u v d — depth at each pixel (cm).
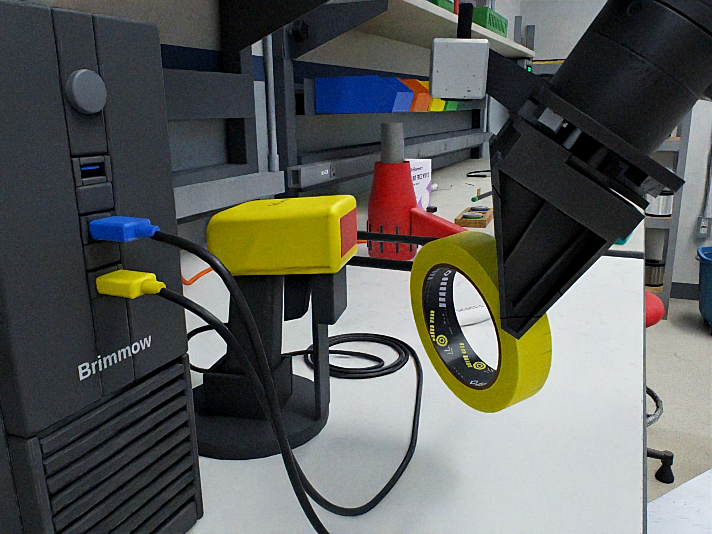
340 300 44.0
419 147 190.4
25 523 26.0
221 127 114.4
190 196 94.4
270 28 105.1
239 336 44.9
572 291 79.5
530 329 32.6
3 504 26.4
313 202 42.1
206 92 98.4
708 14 25.1
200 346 63.0
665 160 347.5
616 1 27.3
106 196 27.0
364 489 39.0
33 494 25.2
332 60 152.1
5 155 22.5
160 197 30.1
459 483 39.4
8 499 26.1
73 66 24.8
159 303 30.7
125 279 26.1
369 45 171.4
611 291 79.3
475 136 253.7
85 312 26.5
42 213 24.1
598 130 25.5
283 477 40.4
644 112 26.9
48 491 25.7
